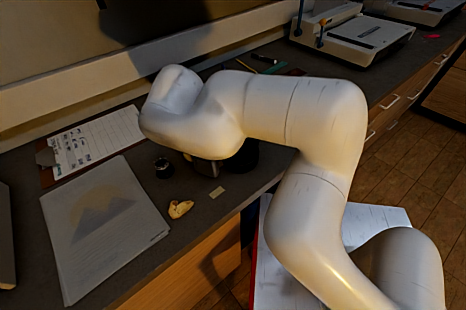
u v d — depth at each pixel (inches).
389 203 55.76
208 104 9.32
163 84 11.16
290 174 9.66
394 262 10.97
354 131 7.47
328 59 36.53
